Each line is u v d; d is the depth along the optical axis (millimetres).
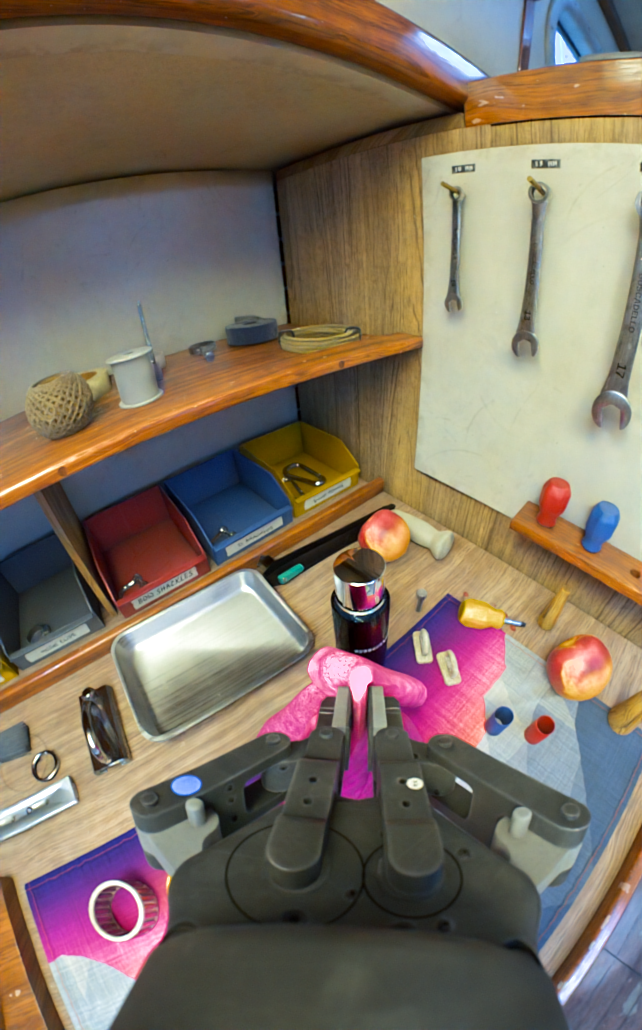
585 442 309
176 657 404
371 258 425
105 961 140
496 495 437
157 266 446
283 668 360
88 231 361
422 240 355
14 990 91
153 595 468
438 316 387
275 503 609
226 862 59
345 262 463
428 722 316
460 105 223
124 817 251
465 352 382
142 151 287
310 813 70
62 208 323
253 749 105
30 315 368
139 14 85
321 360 352
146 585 456
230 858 60
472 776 83
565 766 248
